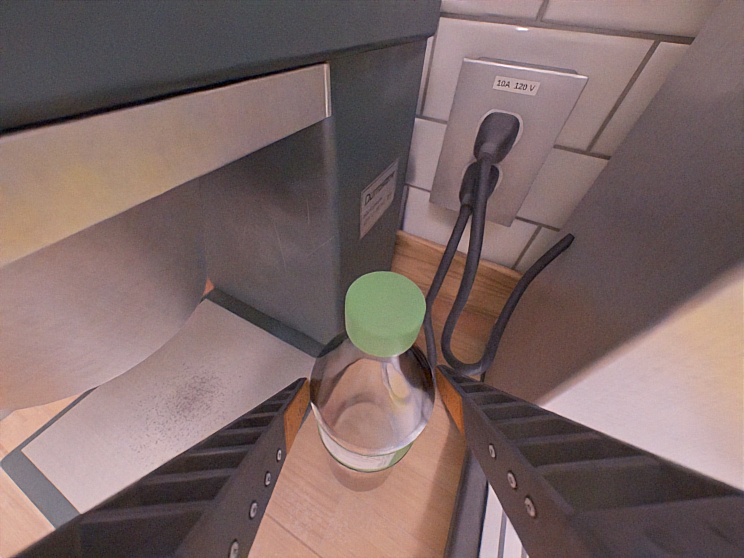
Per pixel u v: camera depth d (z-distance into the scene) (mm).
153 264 106
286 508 233
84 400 250
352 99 138
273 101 90
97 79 50
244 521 68
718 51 123
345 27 106
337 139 139
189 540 50
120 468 217
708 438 118
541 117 197
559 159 245
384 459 133
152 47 56
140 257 98
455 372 129
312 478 249
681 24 171
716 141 103
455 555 199
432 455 267
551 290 205
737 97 102
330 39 101
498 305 366
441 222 342
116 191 61
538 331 198
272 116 92
